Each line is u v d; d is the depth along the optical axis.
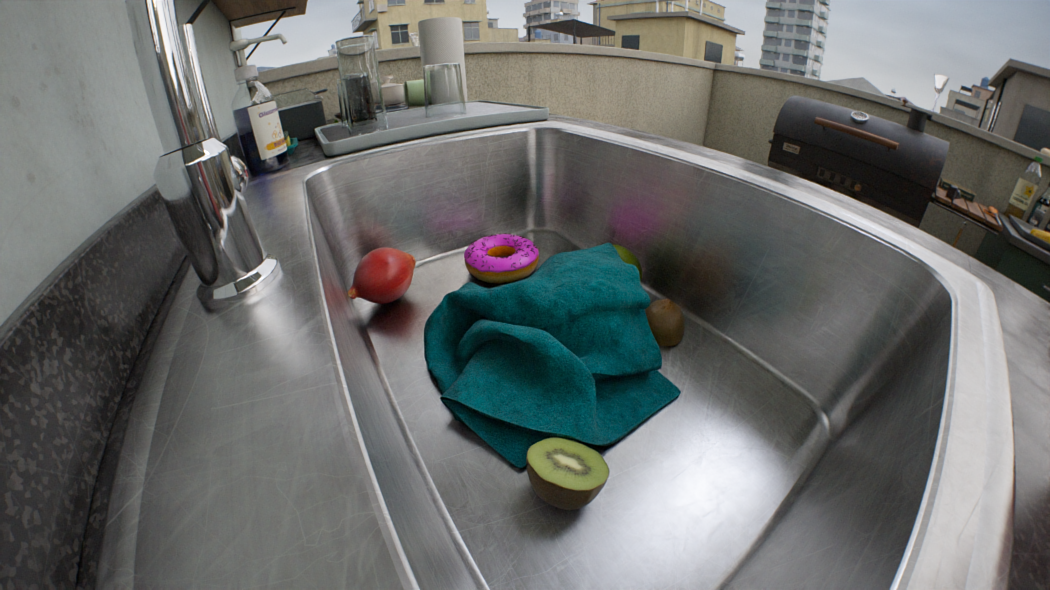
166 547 0.065
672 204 0.386
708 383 0.318
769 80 1.517
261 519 0.077
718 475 0.241
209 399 0.110
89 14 0.115
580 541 0.214
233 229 0.155
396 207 0.479
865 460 0.133
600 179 0.478
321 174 0.401
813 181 1.100
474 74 1.190
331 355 0.131
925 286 0.169
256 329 0.145
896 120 1.018
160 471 0.084
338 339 0.155
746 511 0.212
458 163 0.495
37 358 0.066
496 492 0.249
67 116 0.108
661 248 0.420
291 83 0.909
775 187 0.286
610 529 0.219
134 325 0.136
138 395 0.108
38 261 0.086
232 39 0.644
